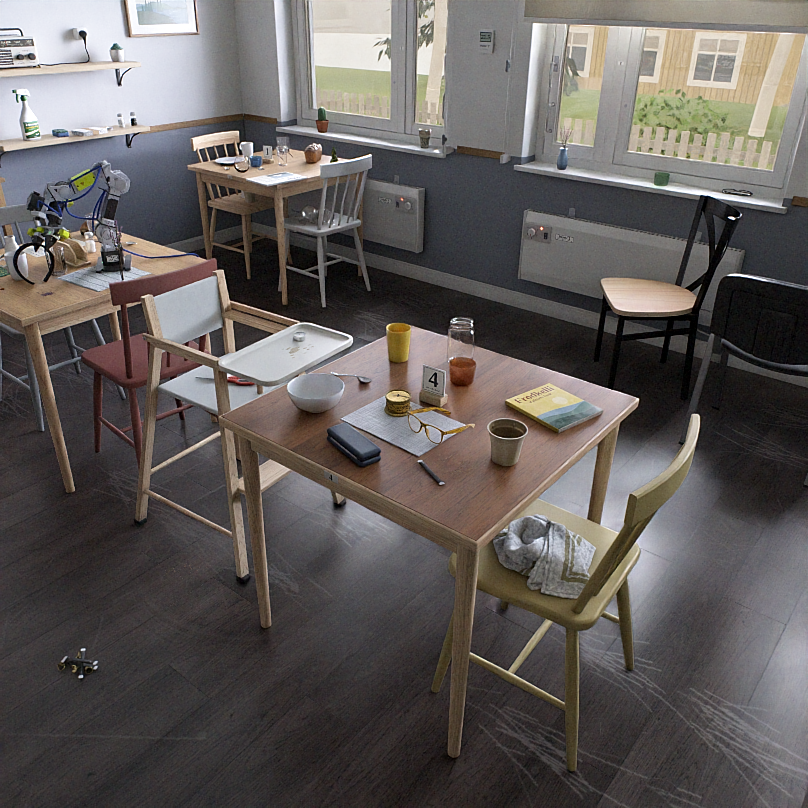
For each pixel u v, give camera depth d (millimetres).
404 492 1659
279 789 1838
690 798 1830
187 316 2503
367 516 2791
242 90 5449
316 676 2140
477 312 4565
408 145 4776
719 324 2928
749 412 3515
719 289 2859
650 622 2338
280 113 5299
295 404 1940
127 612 2350
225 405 2308
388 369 2193
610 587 1815
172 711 2032
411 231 4833
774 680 2147
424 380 2011
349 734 1976
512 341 4195
